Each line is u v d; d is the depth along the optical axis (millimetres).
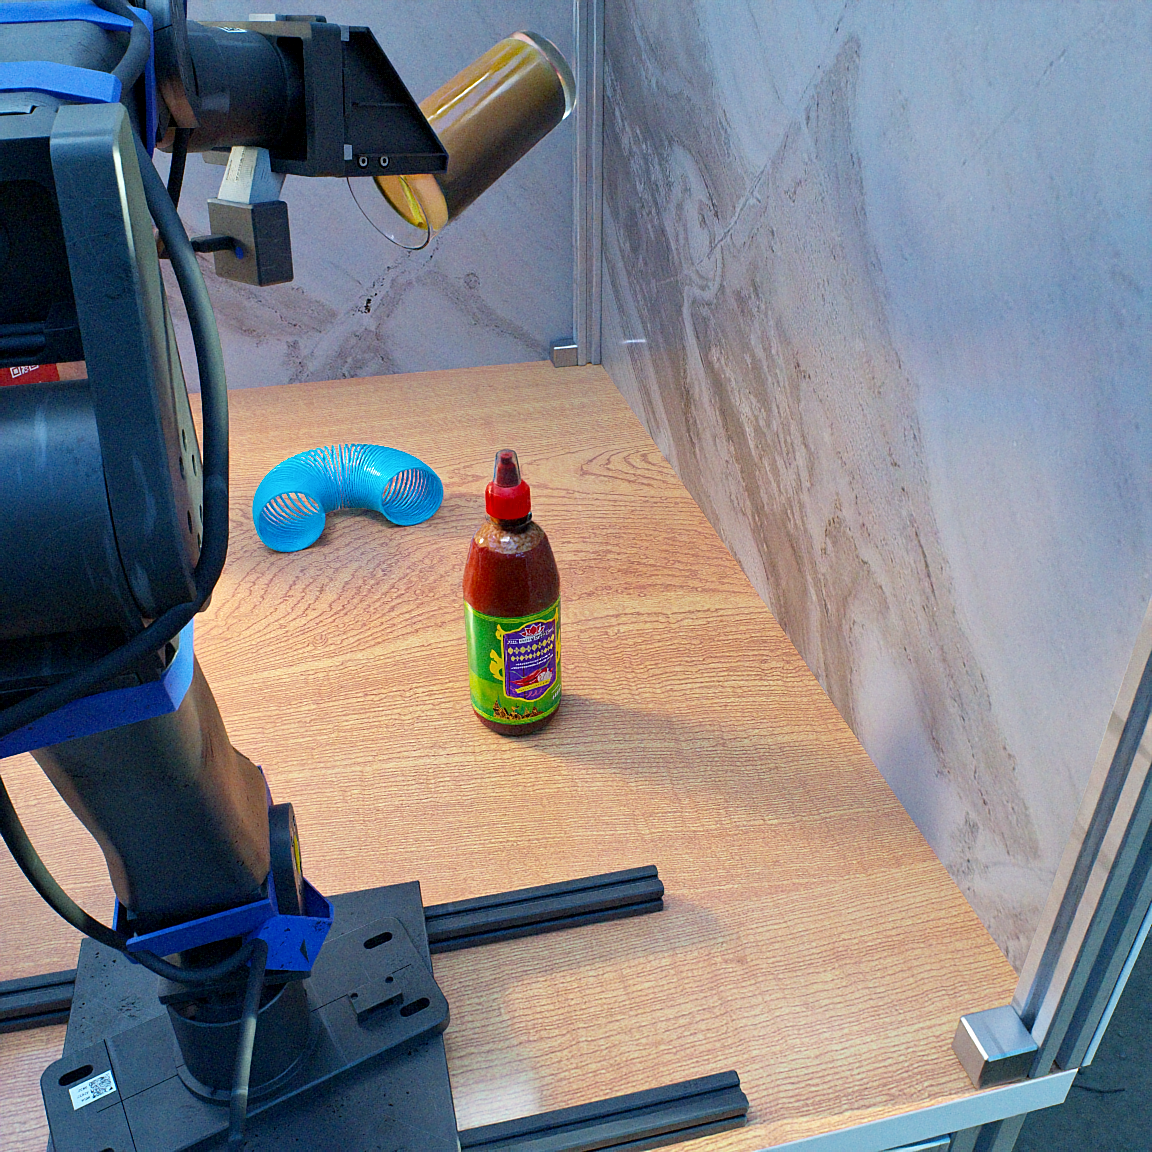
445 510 1050
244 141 545
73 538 246
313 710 796
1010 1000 586
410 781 733
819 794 721
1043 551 530
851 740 766
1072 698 522
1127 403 460
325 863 671
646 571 956
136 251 239
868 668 736
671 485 1092
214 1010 484
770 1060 557
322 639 871
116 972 572
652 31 1006
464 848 682
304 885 513
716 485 995
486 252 1289
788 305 789
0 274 264
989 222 539
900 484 662
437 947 610
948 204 572
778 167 775
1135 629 473
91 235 233
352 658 850
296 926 472
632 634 876
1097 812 469
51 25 343
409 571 957
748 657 849
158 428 245
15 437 245
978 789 617
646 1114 511
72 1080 515
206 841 399
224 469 265
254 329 1272
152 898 424
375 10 1127
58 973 578
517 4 1155
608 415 1235
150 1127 489
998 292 539
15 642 282
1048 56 479
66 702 277
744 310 874
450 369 1354
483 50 1171
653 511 1047
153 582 257
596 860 673
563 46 1188
